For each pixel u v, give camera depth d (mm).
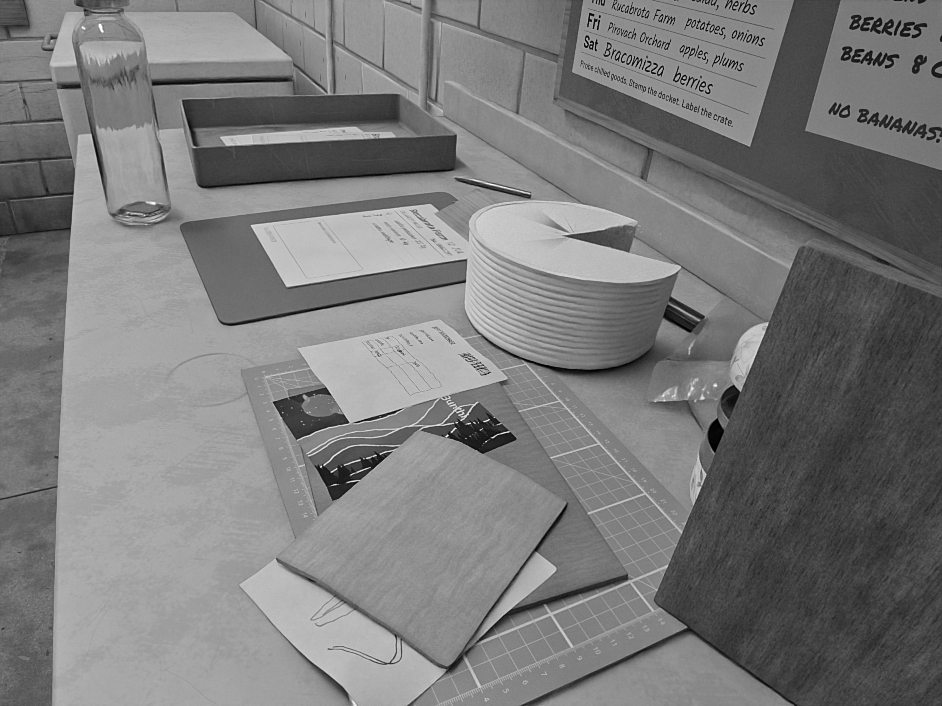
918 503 228
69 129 1650
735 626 306
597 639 319
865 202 507
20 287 2295
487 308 522
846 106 504
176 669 291
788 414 250
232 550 350
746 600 296
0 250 2517
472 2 1040
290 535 361
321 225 706
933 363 209
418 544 344
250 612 319
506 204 597
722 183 654
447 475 387
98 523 356
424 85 1229
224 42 1929
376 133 1010
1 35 2282
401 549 340
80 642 297
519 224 553
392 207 771
